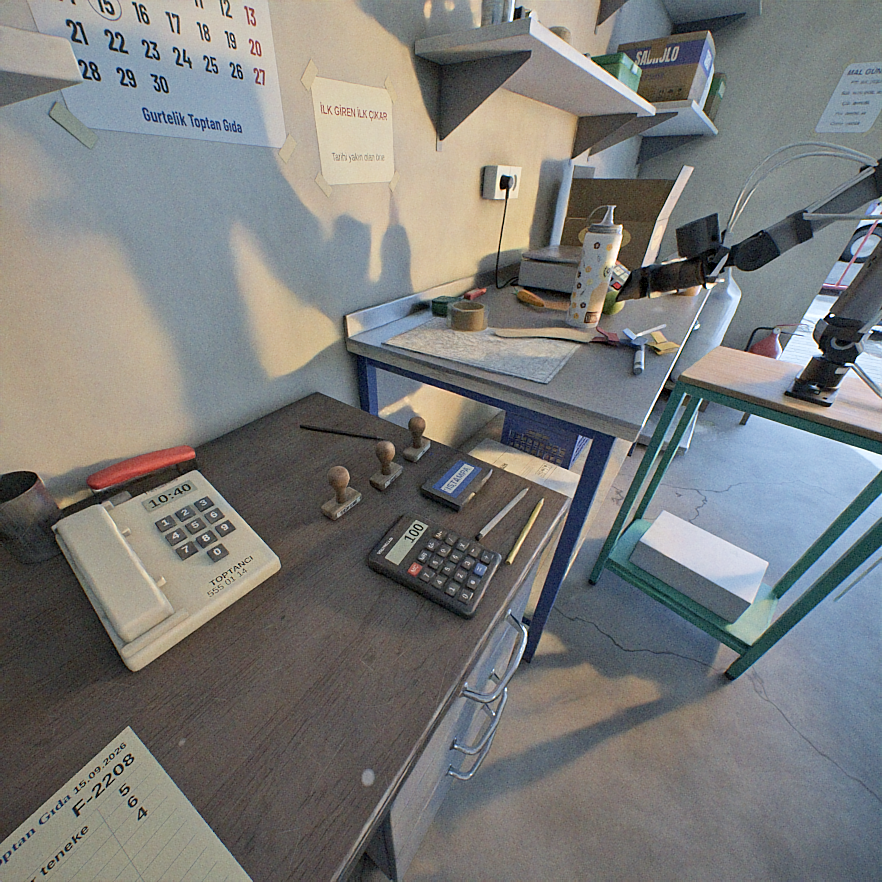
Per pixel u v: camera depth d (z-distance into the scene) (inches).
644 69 55.68
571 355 31.86
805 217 26.97
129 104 18.46
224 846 11.00
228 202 23.49
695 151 87.67
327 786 12.13
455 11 32.19
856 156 24.70
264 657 15.37
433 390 51.98
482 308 35.93
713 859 31.34
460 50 29.27
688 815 33.51
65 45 9.20
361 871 30.55
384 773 12.41
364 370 37.51
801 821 33.28
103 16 16.82
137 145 19.24
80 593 17.62
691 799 34.38
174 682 14.57
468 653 15.60
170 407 25.06
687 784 35.24
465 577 17.96
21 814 11.51
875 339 139.23
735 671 41.80
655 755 37.00
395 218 35.10
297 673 14.89
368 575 18.62
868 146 73.57
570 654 44.82
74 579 18.23
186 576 17.08
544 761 36.50
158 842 11.05
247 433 28.84
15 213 16.83
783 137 79.19
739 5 69.15
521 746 37.45
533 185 54.03
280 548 19.91
